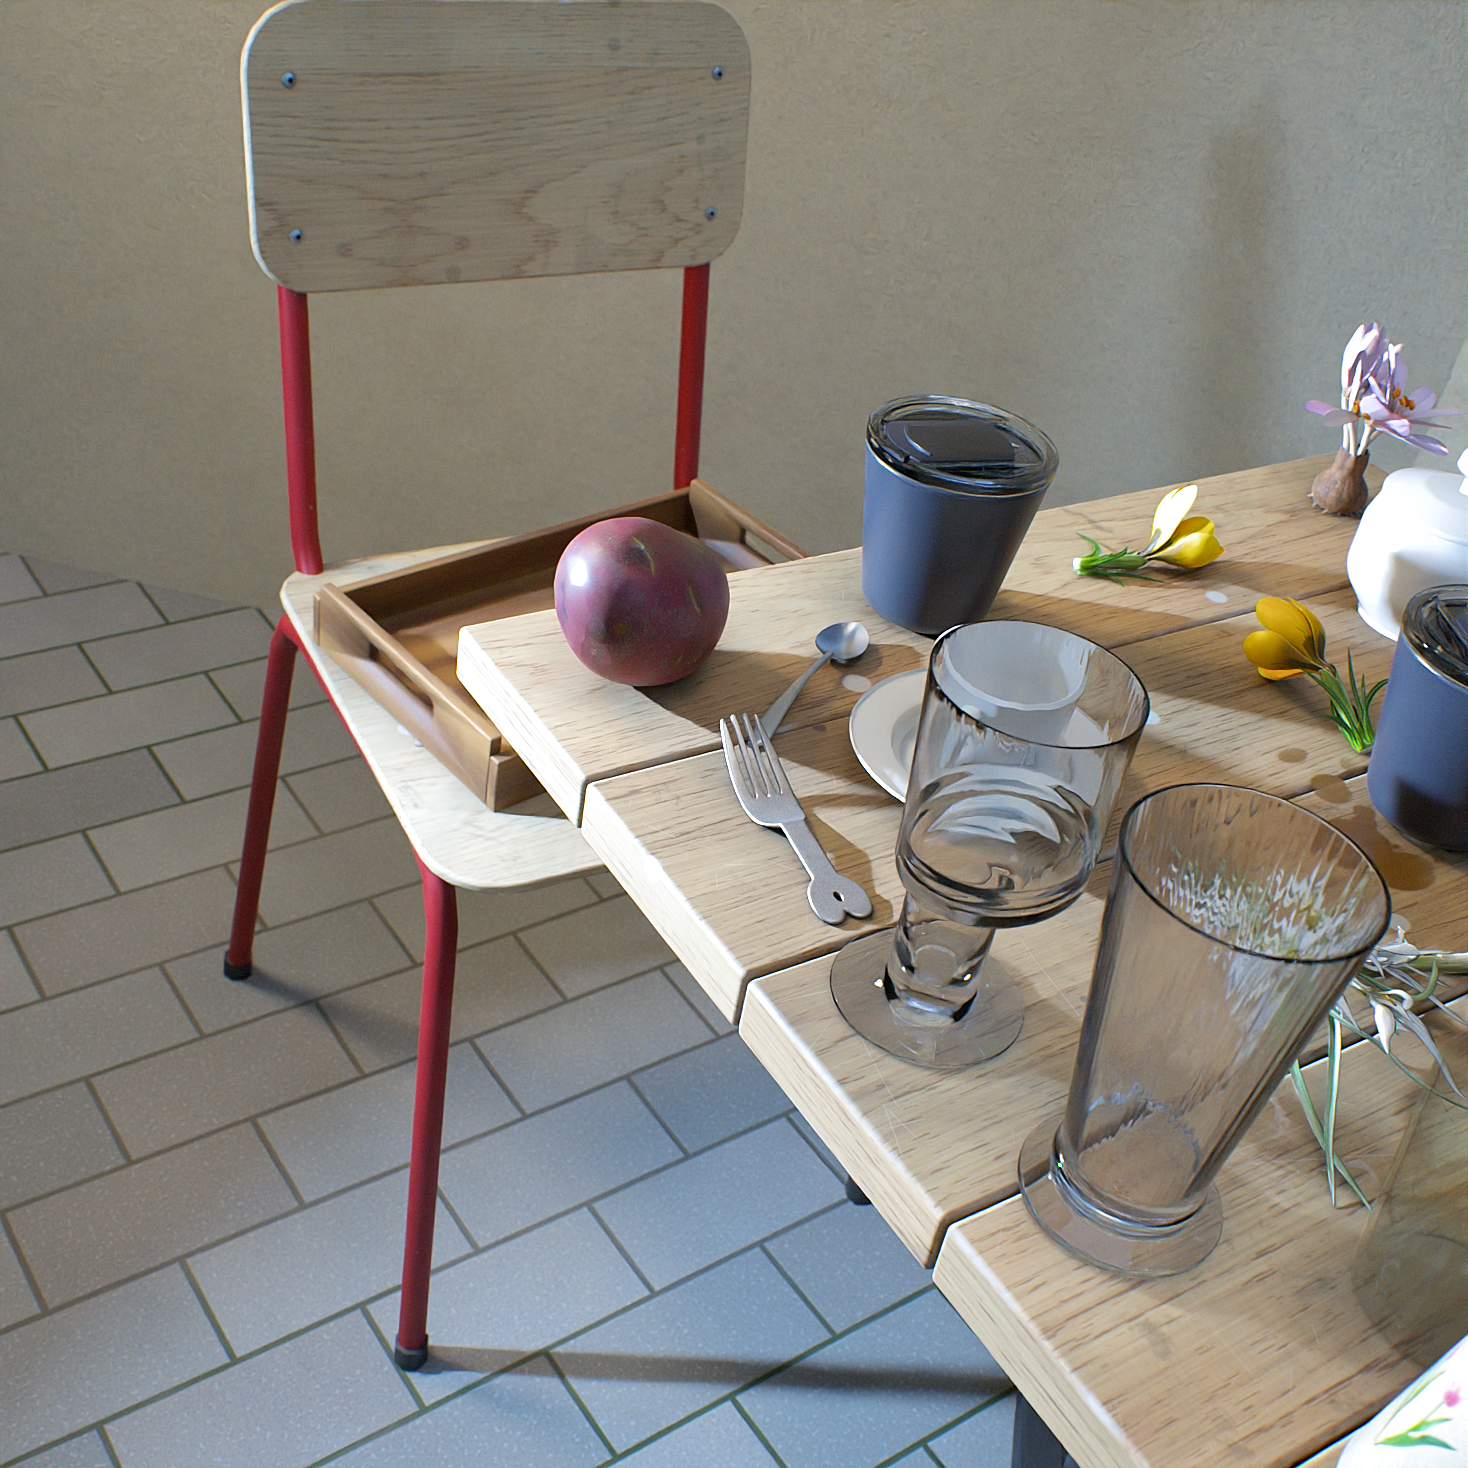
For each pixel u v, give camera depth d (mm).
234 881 1712
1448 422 1702
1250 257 1661
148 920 1654
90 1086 1489
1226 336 1706
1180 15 1555
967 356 1763
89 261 1877
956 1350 1401
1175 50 1572
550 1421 1302
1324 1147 614
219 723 1905
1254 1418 527
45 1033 1528
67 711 1885
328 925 1682
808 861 698
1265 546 979
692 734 763
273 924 1673
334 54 1168
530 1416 1303
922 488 793
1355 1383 543
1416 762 748
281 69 1156
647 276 1776
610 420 1872
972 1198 580
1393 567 886
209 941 1643
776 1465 1299
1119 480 1808
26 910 1642
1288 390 1725
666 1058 1607
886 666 828
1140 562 932
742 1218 1475
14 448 2026
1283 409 1736
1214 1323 553
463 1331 1352
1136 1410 524
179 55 1736
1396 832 778
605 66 1263
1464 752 729
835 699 800
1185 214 1649
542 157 1269
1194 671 863
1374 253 1639
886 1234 1482
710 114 1319
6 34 1755
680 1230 1456
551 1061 1584
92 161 1814
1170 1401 528
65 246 1873
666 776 737
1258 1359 545
